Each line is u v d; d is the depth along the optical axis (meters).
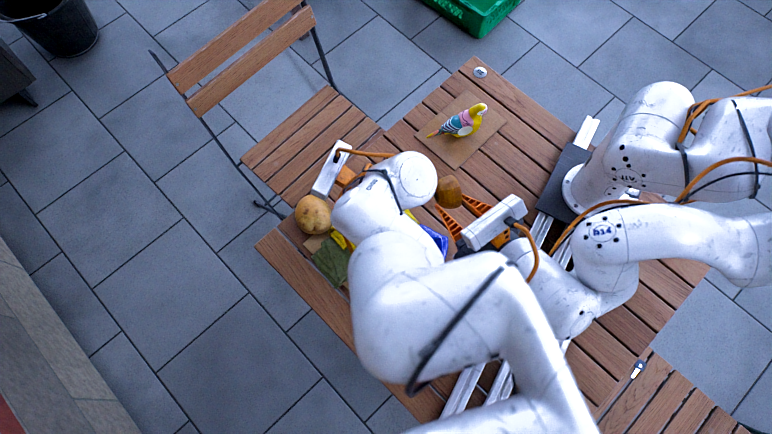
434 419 0.894
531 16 2.168
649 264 0.996
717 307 1.699
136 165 1.919
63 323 1.699
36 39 1.977
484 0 2.183
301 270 0.998
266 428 1.573
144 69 2.084
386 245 0.454
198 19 2.179
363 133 1.430
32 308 1.589
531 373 0.341
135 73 2.077
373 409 1.590
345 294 0.979
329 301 0.974
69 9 1.921
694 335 1.665
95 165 1.921
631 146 0.703
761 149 0.634
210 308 1.714
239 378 1.629
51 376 1.372
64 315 1.710
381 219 0.599
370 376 1.627
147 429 1.575
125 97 2.034
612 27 2.141
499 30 2.142
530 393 0.344
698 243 0.533
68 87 2.054
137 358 1.655
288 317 1.700
